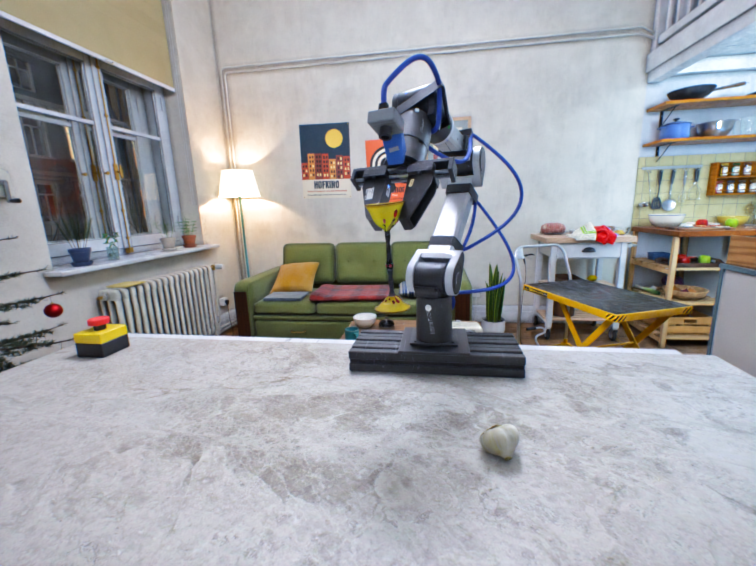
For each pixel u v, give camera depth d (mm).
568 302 1918
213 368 693
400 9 3066
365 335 732
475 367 625
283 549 318
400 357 640
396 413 522
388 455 434
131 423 519
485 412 517
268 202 3592
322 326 2830
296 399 569
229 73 3356
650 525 330
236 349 785
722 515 338
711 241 2816
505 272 3395
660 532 323
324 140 3385
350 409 536
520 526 333
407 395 570
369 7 3097
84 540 334
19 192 1775
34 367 725
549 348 742
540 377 615
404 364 646
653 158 3014
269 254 3706
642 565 294
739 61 2743
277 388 607
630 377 605
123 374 679
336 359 716
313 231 3586
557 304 3017
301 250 3398
